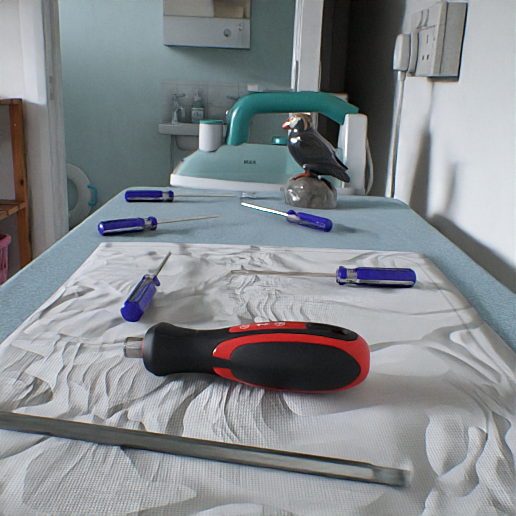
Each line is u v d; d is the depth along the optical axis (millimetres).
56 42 1777
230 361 272
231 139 852
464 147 720
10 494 204
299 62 1033
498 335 360
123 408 260
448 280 453
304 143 707
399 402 275
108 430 233
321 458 221
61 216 1917
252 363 269
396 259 503
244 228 603
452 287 437
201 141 857
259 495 209
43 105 1770
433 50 747
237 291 412
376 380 295
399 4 1093
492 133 636
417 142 931
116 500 204
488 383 295
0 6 1707
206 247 514
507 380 299
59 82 1818
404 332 354
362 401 275
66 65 2913
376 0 1316
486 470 228
